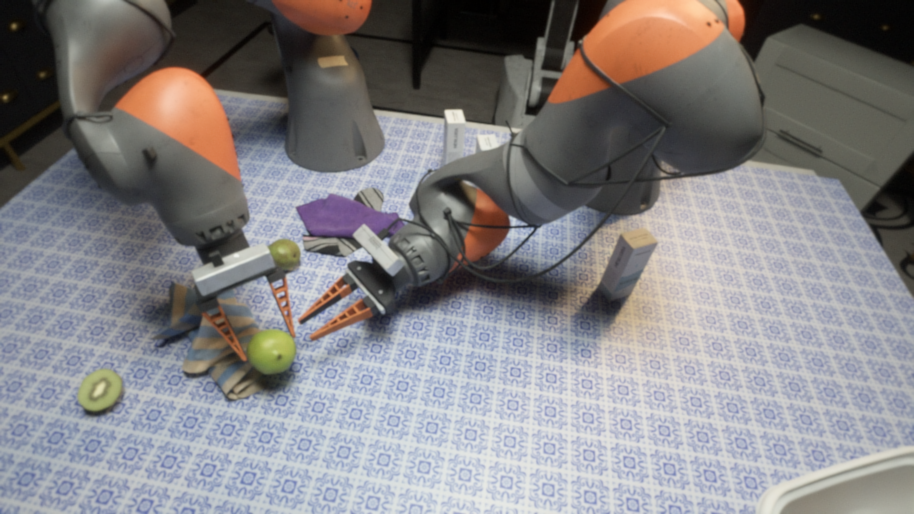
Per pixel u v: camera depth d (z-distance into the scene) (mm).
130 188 525
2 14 2196
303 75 975
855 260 987
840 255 994
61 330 773
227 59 3363
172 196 548
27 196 986
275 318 813
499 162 655
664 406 740
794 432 720
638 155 967
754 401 753
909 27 3358
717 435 712
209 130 550
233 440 669
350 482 640
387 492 634
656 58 474
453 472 656
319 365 757
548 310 856
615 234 1001
